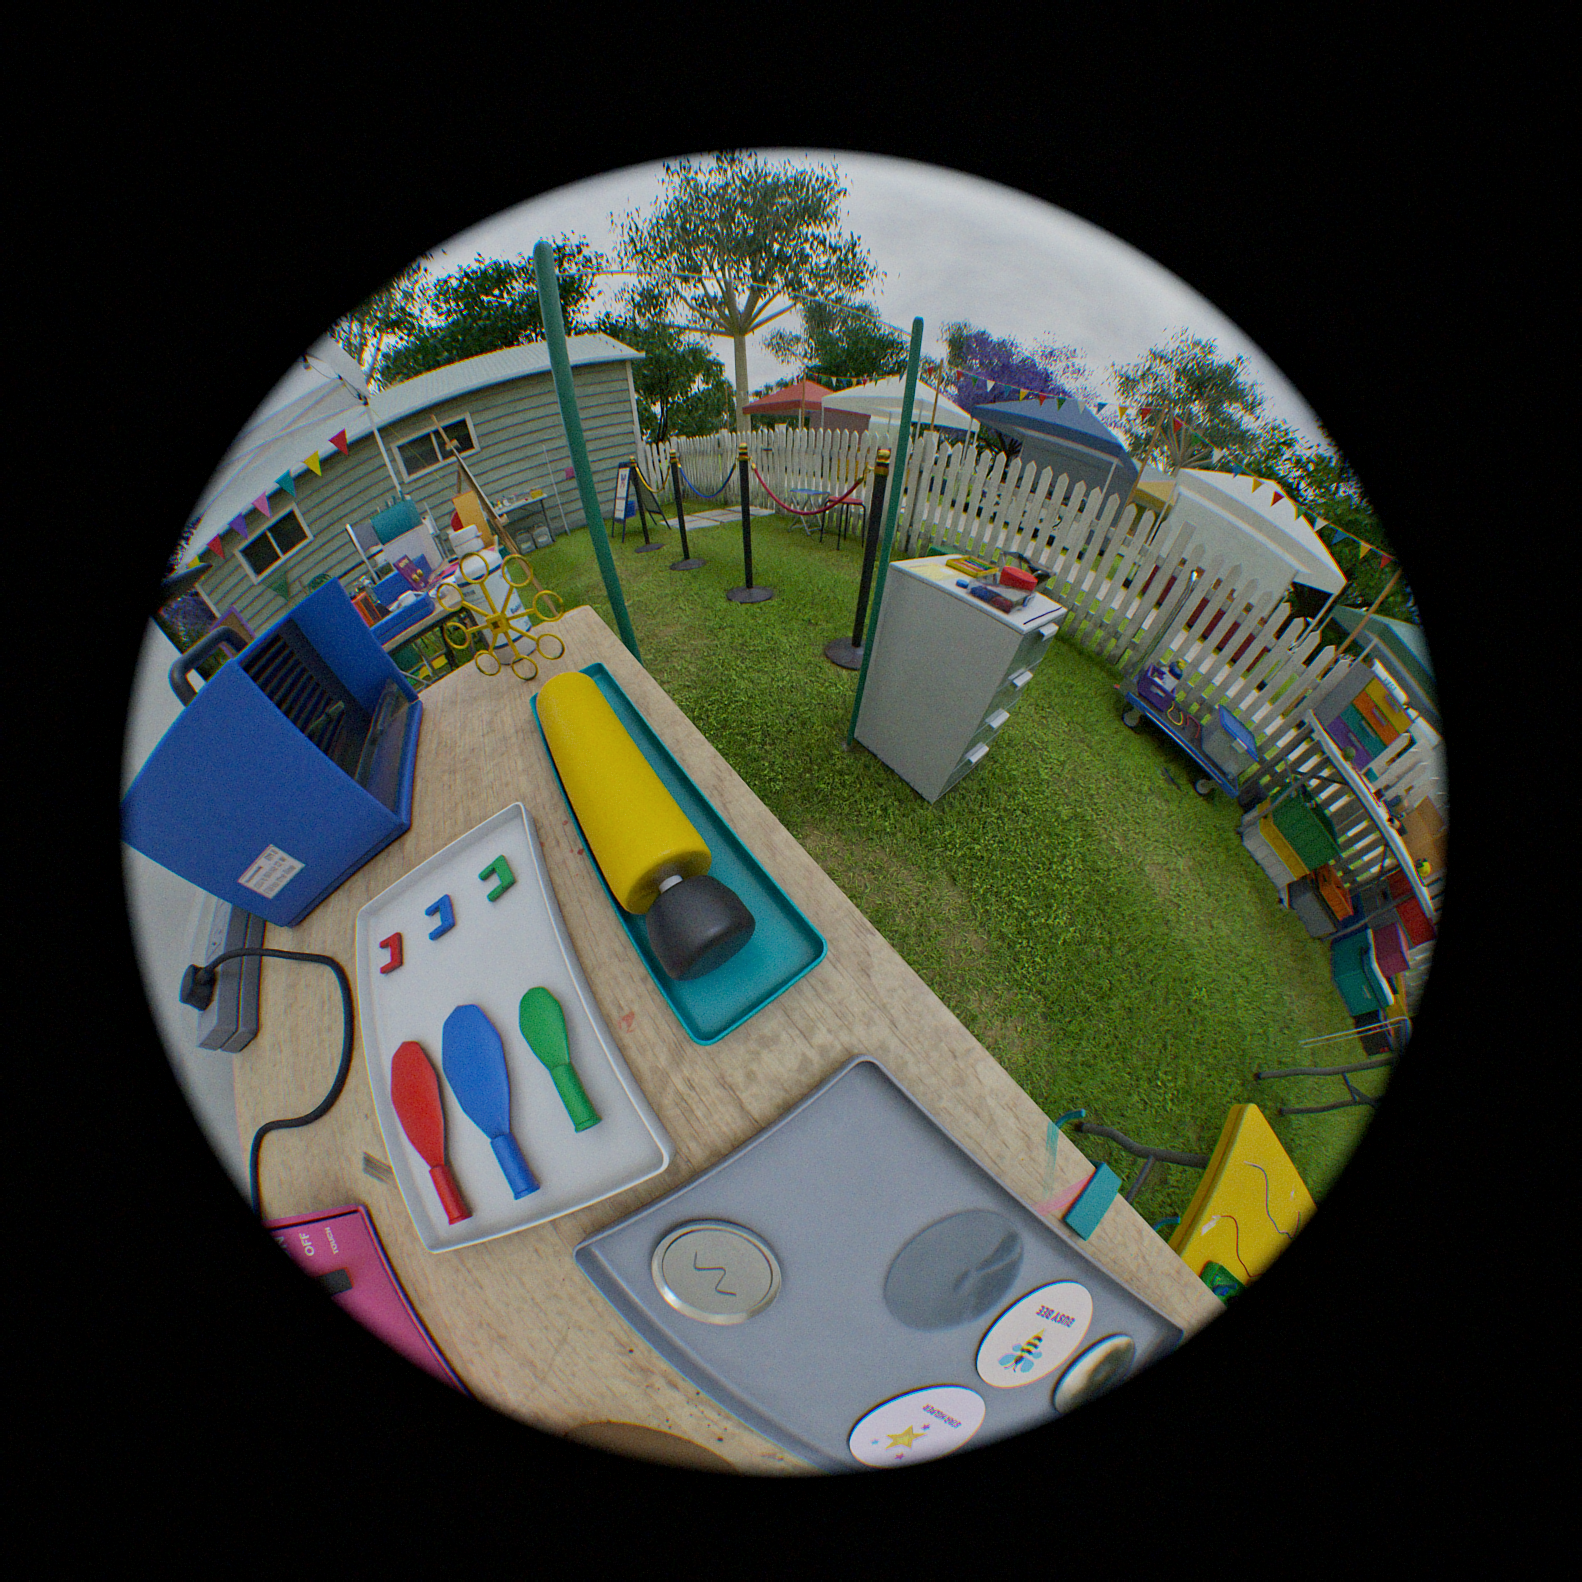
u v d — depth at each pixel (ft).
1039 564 5.389
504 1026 0.435
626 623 1.524
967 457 5.285
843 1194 0.328
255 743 0.237
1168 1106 1.648
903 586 2.431
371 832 0.546
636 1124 0.378
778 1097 0.418
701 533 9.825
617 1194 0.314
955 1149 0.350
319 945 0.438
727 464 11.303
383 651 0.715
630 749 0.587
